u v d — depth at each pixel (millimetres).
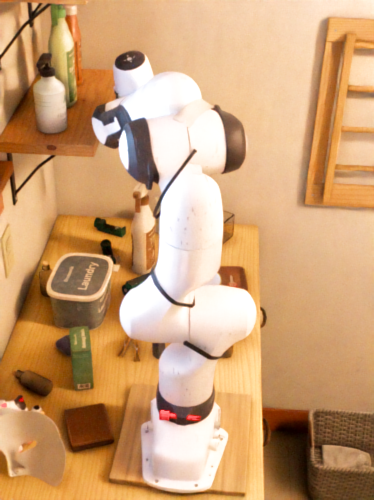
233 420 1671
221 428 1638
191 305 1378
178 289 1336
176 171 1264
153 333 1398
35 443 1623
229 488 1522
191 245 1274
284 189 2283
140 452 1592
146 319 1385
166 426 1524
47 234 2268
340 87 2042
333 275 2454
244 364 1839
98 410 1681
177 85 1312
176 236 1271
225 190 2299
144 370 1814
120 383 1776
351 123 2147
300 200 2302
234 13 1990
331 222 2339
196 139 1260
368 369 2679
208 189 1245
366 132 2117
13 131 1743
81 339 1719
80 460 1588
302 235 2374
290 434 2858
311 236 2374
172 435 1515
